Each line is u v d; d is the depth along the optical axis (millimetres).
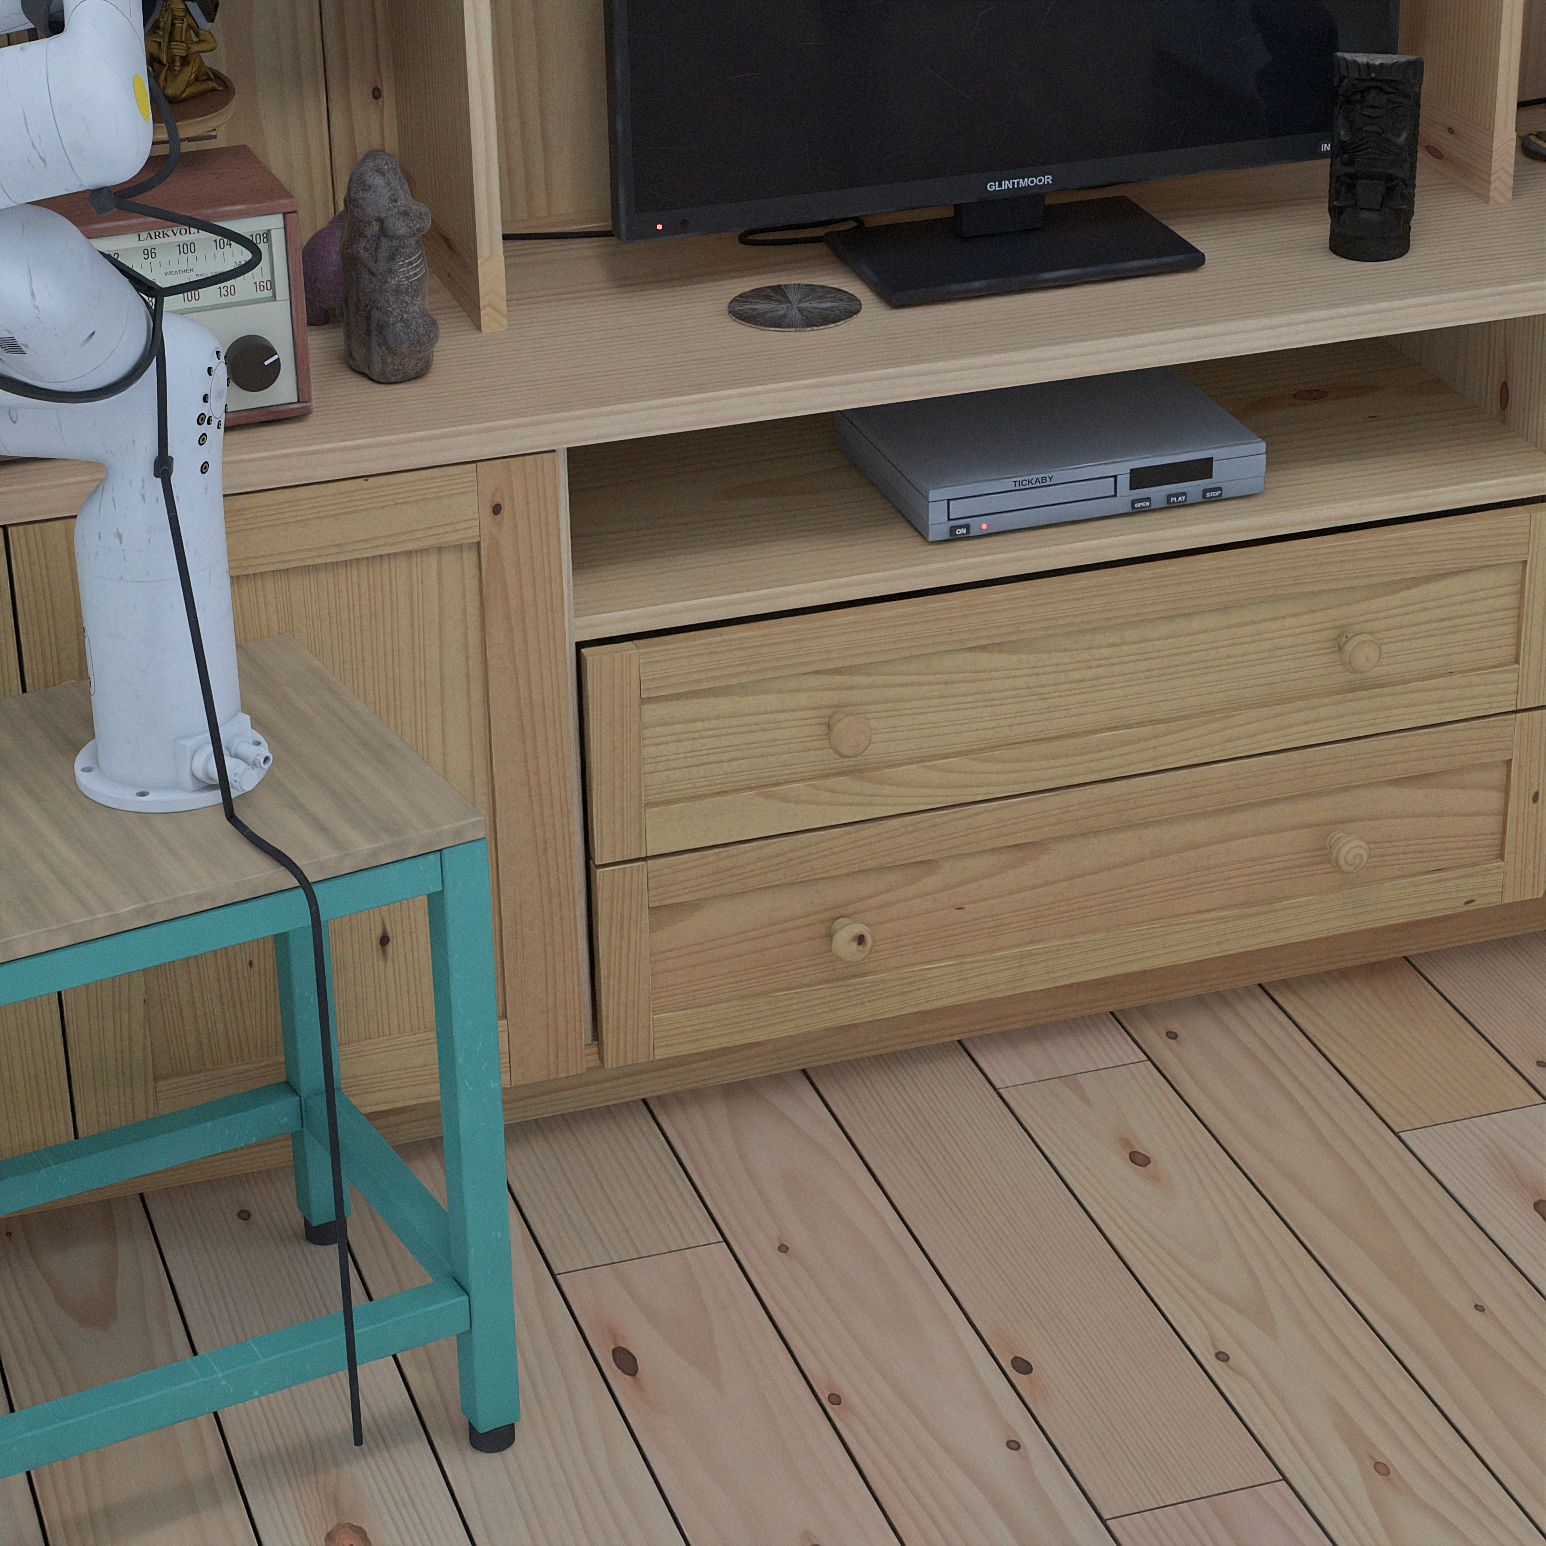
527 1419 2673
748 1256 2851
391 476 2683
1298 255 2981
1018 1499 2582
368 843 2395
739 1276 2828
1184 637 2962
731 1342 2752
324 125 3009
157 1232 2894
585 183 3099
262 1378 2516
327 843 2396
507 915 2864
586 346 2823
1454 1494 2579
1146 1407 2673
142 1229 2898
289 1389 2710
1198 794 3019
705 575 2871
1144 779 2997
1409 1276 2813
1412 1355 2724
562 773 2828
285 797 2455
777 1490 2596
